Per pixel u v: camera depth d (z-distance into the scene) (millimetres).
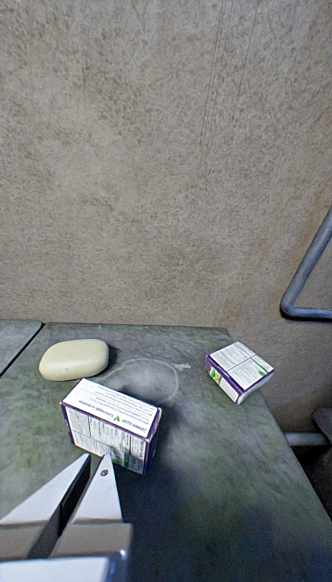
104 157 232
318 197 286
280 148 248
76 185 244
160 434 208
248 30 196
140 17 184
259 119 231
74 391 165
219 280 344
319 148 254
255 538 158
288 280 362
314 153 256
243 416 239
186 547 149
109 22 184
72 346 254
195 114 221
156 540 149
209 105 219
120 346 312
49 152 225
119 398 165
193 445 204
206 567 143
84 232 274
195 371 288
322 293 389
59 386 241
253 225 297
